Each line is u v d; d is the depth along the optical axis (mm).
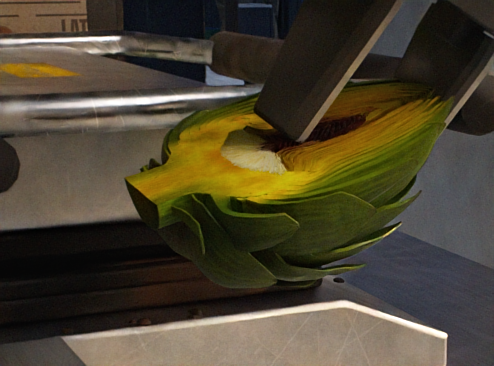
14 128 448
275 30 12436
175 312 502
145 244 506
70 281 488
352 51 383
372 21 379
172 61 6268
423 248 1052
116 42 827
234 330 500
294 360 516
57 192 480
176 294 509
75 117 456
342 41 382
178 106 472
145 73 618
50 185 478
